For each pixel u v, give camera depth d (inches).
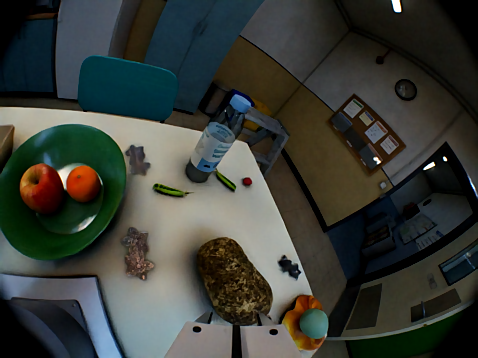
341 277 60.48
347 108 68.12
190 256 9.34
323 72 79.08
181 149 15.08
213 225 11.98
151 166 11.83
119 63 12.07
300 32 59.51
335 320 35.20
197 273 8.80
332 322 34.98
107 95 14.02
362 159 62.12
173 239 9.43
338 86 71.75
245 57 68.87
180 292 7.35
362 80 58.76
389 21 25.10
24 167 3.26
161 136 14.49
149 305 5.79
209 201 13.25
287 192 79.17
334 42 65.88
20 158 2.90
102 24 19.61
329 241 74.54
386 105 49.79
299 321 7.64
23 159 3.15
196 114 76.19
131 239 7.51
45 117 6.29
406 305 17.20
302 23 54.43
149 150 12.62
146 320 5.05
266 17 50.31
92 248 5.72
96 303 3.81
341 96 70.91
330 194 76.39
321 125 82.80
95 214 6.67
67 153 6.53
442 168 55.74
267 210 16.82
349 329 25.86
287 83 91.04
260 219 15.35
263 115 38.76
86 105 12.98
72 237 4.72
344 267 67.59
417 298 15.58
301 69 82.90
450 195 48.12
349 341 30.25
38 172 3.58
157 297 6.38
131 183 9.87
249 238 13.11
